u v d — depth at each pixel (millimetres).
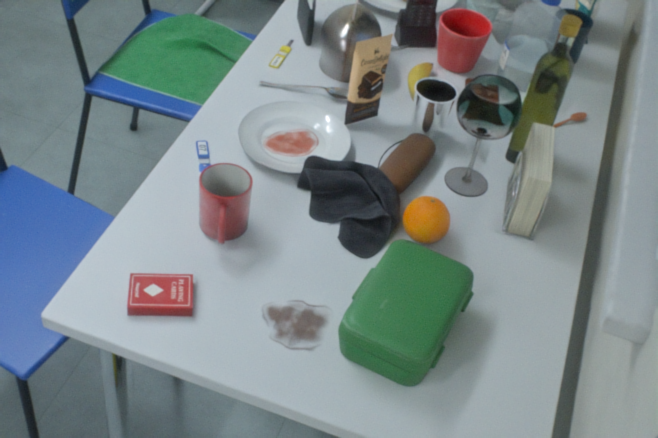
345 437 1163
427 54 1813
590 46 1909
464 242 1426
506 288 1363
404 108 1670
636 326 959
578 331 1439
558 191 1545
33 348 1521
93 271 1295
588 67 1847
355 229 1406
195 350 1214
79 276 1285
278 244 1377
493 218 1475
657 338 919
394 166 1482
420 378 1189
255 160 1514
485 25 1757
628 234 1062
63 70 2851
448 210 1397
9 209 1752
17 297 1596
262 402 1176
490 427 1176
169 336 1226
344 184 1451
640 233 1065
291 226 1408
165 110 2038
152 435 1935
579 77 1816
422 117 1559
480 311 1323
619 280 1004
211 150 1520
